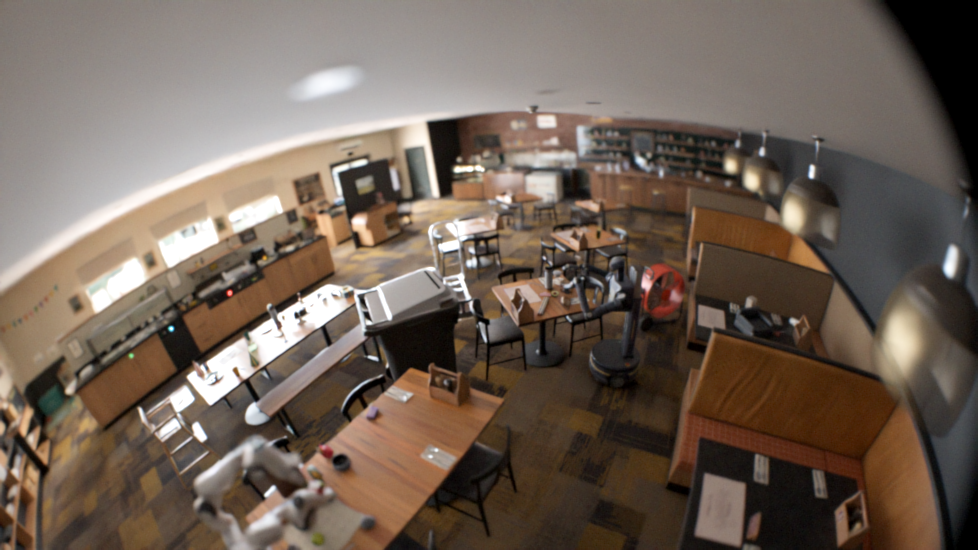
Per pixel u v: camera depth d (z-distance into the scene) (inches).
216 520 54.30
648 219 291.90
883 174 32.68
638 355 122.83
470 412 91.44
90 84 5.63
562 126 391.45
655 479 88.67
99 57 4.62
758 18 5.38
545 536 84.35
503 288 147.56
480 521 92.95
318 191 403.18
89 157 12.19
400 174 502.87
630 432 106.33
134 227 243.32
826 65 5.50
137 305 174.87
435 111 77.27
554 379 137.20
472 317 189.45
